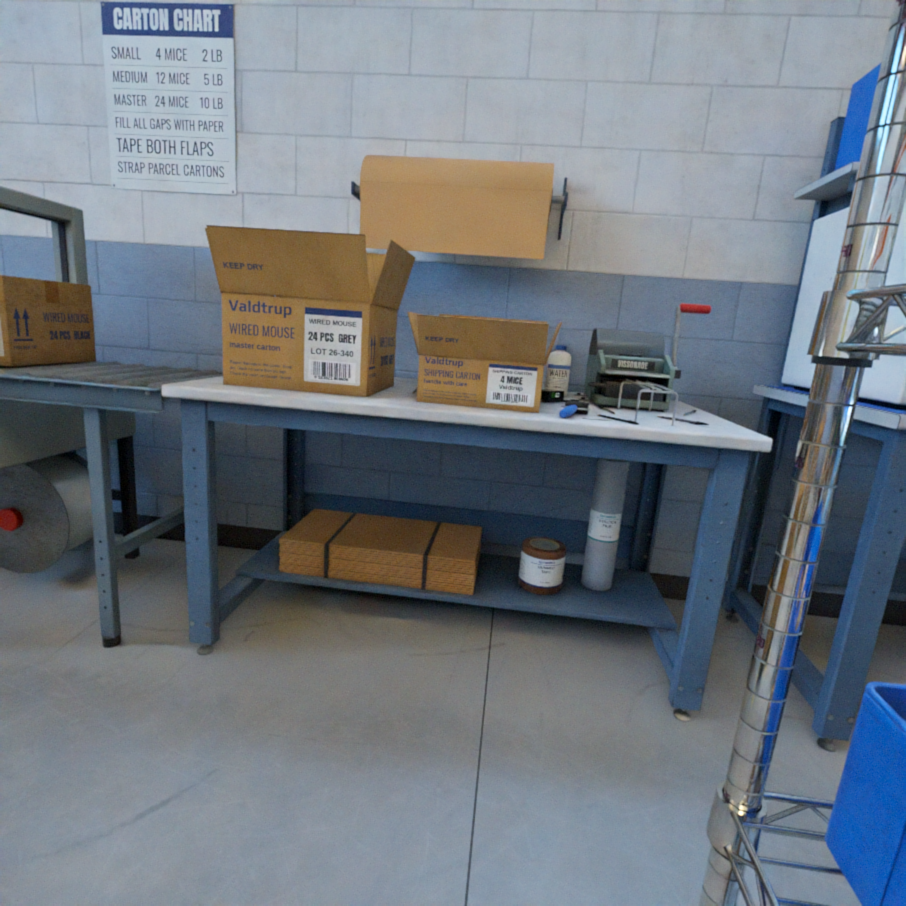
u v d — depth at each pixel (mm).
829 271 1588
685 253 1921
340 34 1896
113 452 2336
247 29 1926
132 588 1956
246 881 975
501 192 1709
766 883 342
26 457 1636
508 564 2046
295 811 1121
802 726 1494
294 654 1644
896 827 302
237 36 1934
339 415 1407
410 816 1129
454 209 1735
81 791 1130
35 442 1662
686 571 2165
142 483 2352
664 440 1291
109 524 1541
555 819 1148
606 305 1987
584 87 1847
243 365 1477
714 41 1777
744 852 394
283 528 2208
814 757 1382
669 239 1917
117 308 2197
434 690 1528
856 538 2063
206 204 2071
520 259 1986
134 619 1764
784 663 366
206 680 1498
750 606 1900
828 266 1596
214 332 2173
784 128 1807
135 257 2145
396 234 1771
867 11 1715
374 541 1859
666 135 1850
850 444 1994
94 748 1241
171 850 1021
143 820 1076
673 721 1475
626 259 1946
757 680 378
